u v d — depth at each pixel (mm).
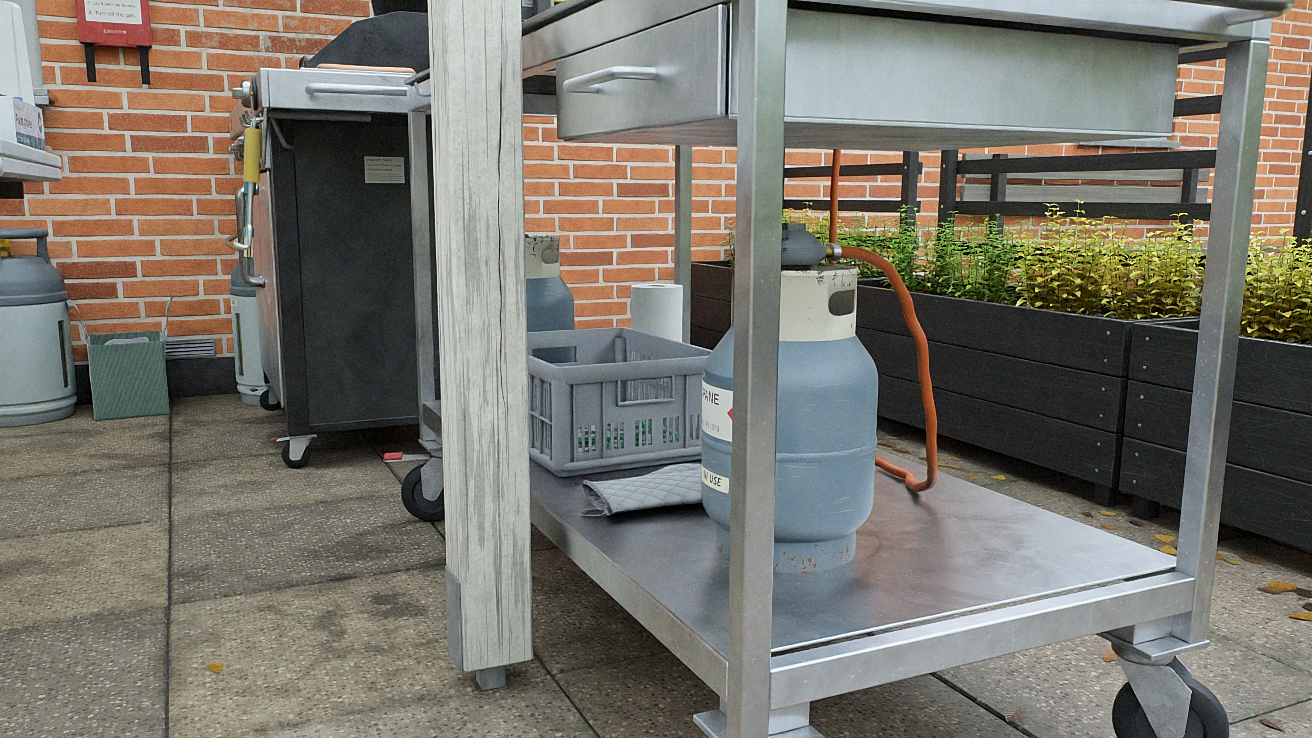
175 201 3350
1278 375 1872
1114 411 2210
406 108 2222
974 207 3155
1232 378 1133
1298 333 2131
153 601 1722
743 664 916
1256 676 1470
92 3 3122
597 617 1664
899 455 2718
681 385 1614
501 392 1324
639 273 4089
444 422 1376
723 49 874
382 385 2588
